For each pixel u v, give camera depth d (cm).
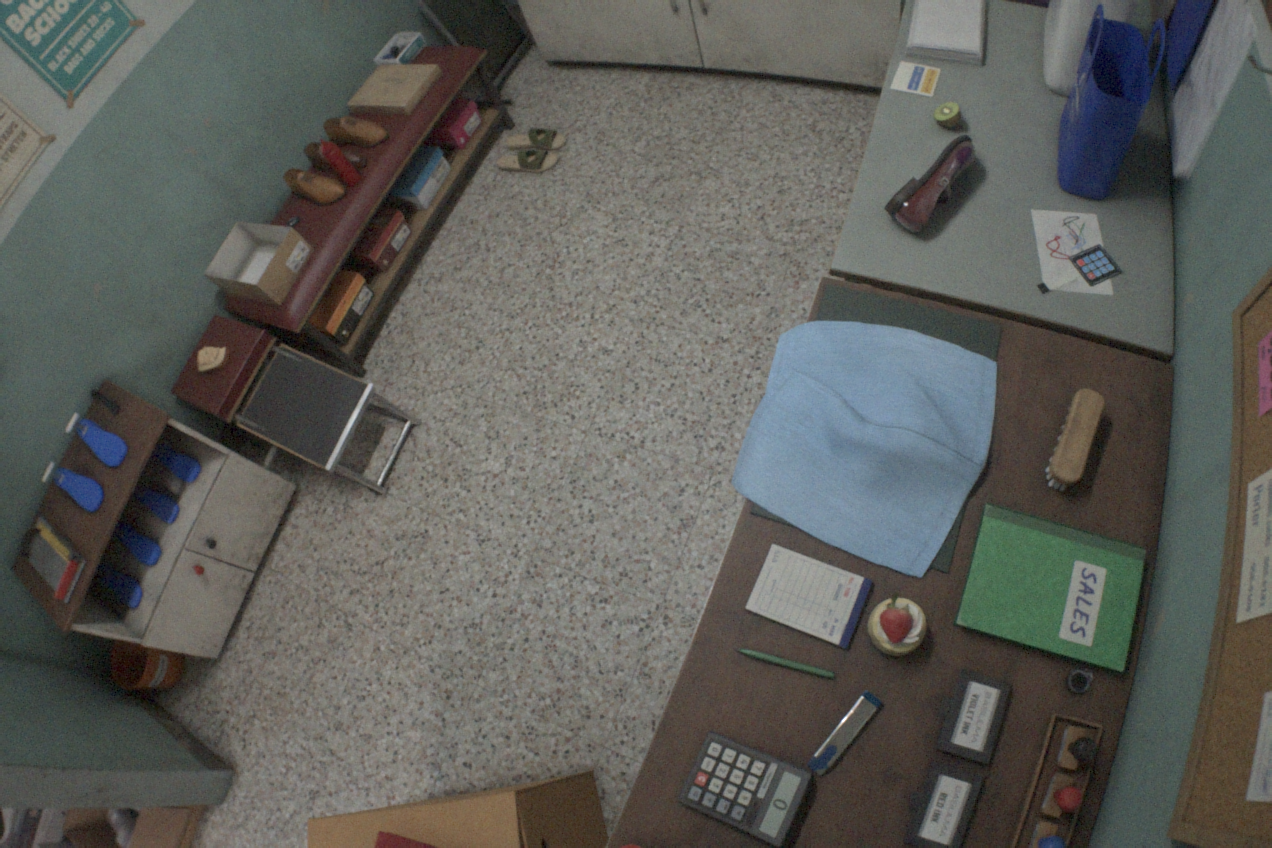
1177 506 77.6
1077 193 104.7
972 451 90.5
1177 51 90.0
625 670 168.4
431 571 193.3
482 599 185.9
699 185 228.2
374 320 228.4
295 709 185.2
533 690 171.8
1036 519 84.7
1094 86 86.2
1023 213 106.8
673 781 85.2
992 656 81.3
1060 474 84.3
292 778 176.1
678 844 81.4
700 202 224.8
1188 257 90.4
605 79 265.9
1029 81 118.7
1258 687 45.0
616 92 260.4
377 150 212.8
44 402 159.5
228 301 205.0
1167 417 86.7
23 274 144.7
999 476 90.8
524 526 192.0
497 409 210.5
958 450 90.2
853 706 82.8
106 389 173.8
